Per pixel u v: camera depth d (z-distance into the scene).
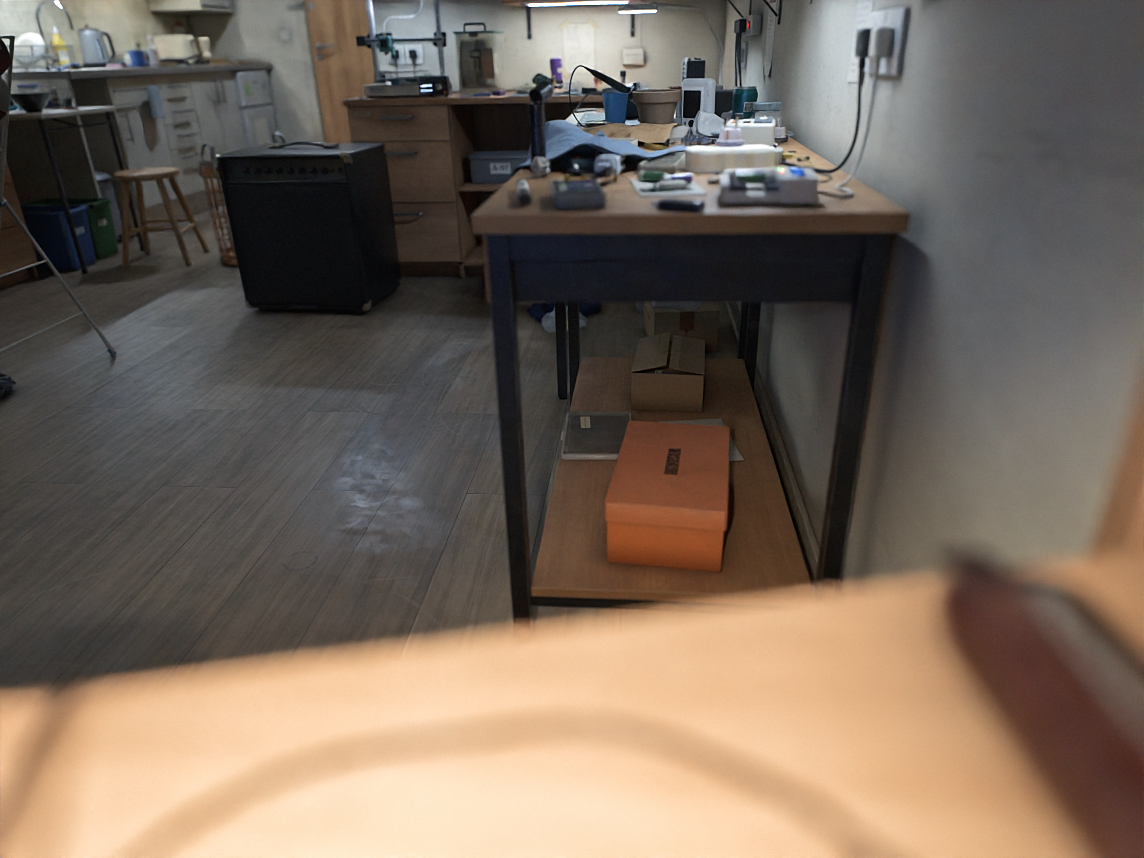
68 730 0.273
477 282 3.601
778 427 2.008
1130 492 0.362
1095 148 0.608
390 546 1.682
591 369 2.153
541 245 1.045
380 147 3.211
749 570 1.312
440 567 1.610
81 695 0.288
